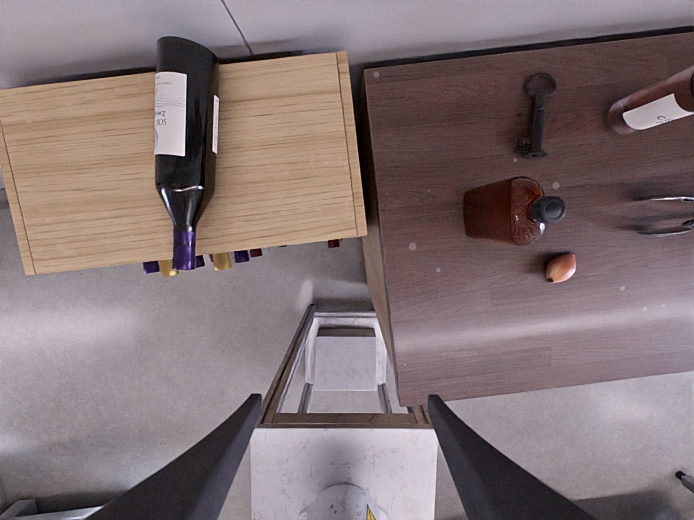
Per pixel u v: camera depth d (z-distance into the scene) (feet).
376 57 1.808
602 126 1.752
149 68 1.646
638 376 1.917
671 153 1.778
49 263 1.561
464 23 1.576
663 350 1.903
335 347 4.187
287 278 4.902
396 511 2.056
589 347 1.890
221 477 0.235
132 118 1.497
